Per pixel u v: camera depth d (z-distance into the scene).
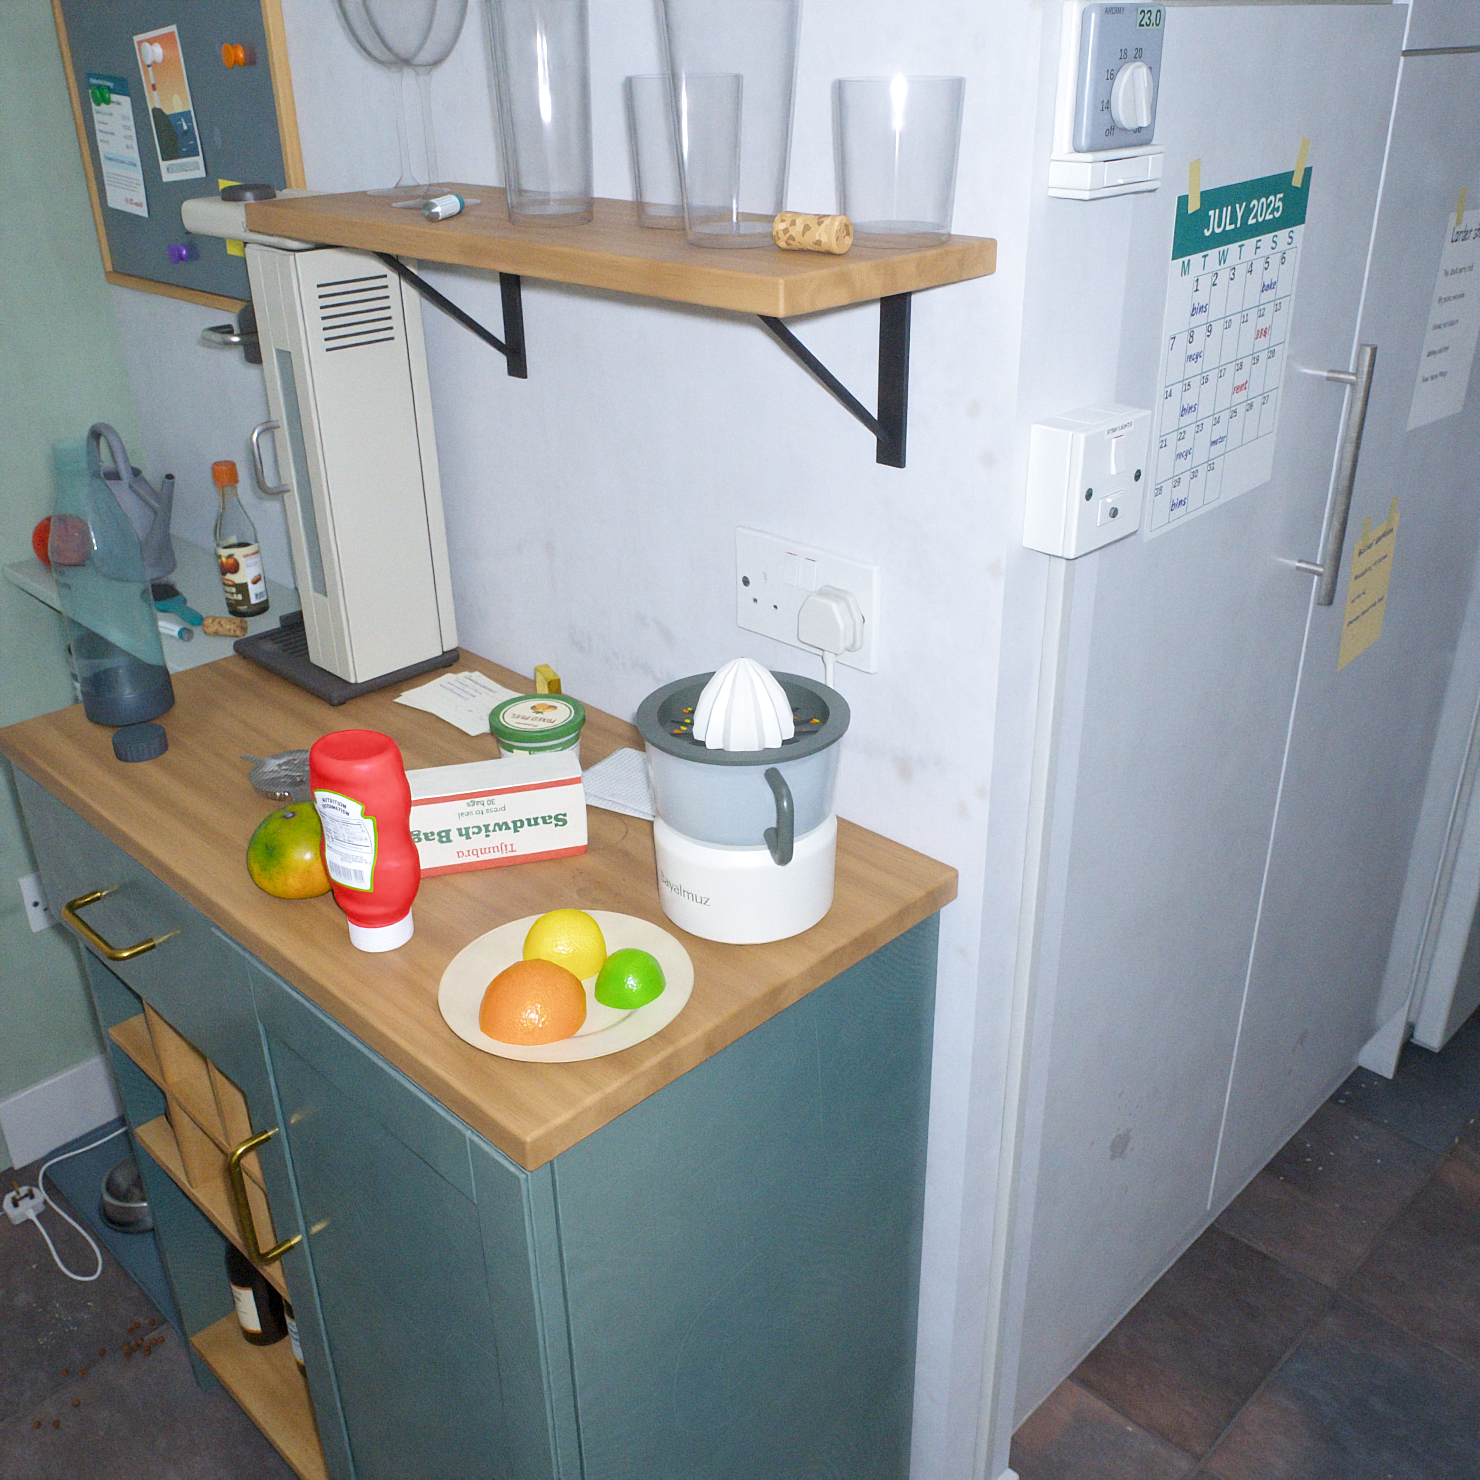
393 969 1.011
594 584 1.333
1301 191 1.168
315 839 1.066
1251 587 1.333
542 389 1.292
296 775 1.243
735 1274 1.076
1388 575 1.574
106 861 1.266
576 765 1.132
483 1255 0.965
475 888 1.104
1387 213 1.297
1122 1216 1.596
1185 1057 1.584
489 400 1.354
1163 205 1.031
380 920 1.016
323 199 1.171
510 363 1.303
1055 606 1.042
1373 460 1.448
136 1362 1.815
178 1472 1.675
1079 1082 1.399
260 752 1.314
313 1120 1.112
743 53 1.009
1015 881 1.146
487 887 1.105
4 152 1.716
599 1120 0.898
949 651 1.057
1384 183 1.274
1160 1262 1.893
